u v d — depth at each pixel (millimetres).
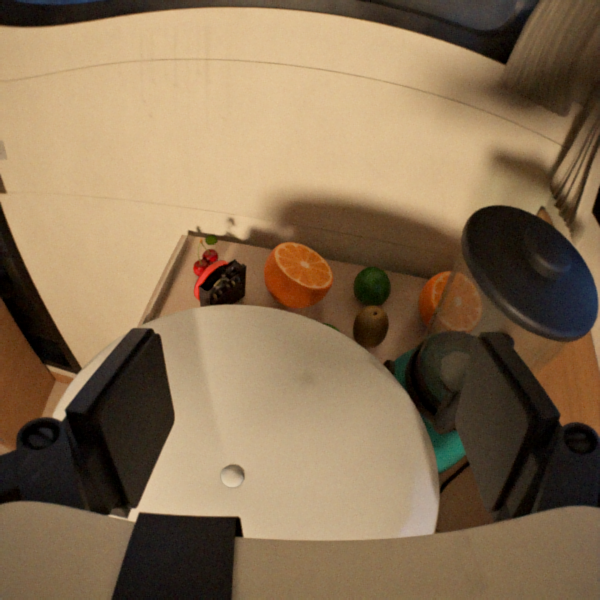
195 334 332
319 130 530
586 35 298
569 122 412
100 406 72
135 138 575
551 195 520
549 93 362
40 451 60
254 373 315
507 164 506
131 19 406
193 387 302
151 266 810
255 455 275
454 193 567
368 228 651
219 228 702
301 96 494
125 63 468
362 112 498
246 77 481
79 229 754
